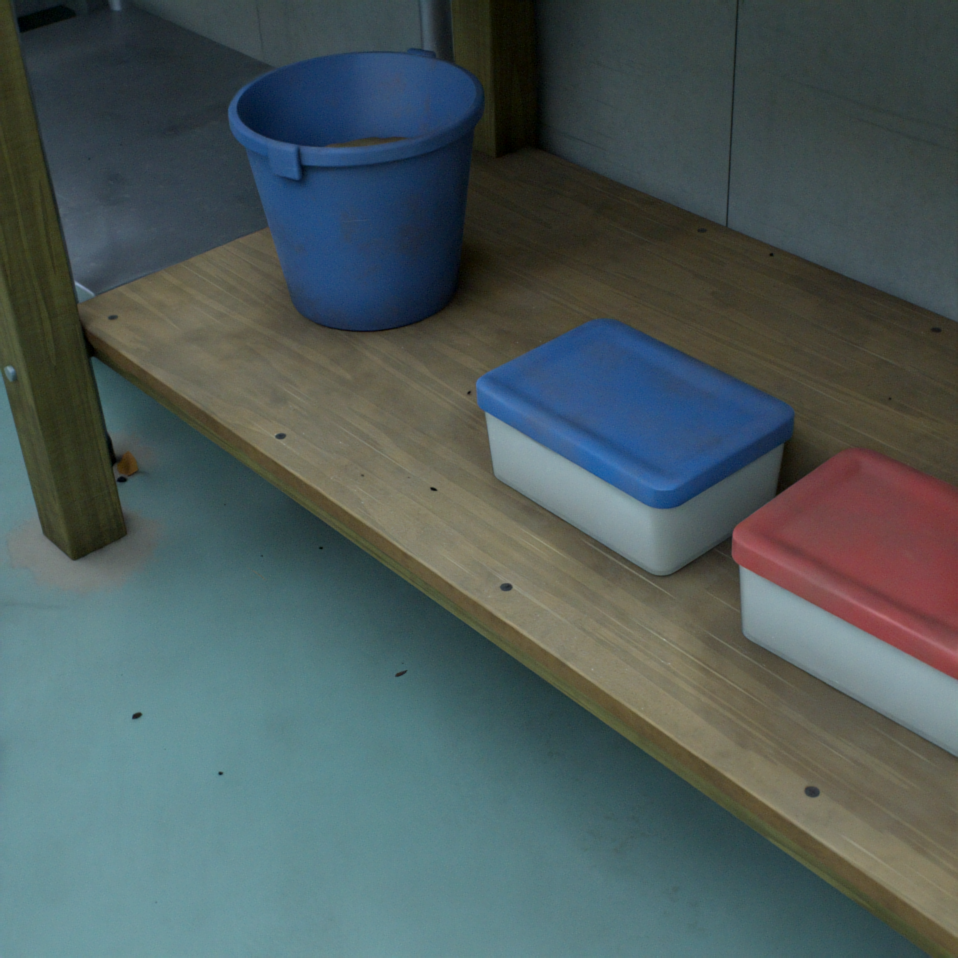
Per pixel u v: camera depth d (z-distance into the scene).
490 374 1.237
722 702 1.058
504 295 1.516
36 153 1.396
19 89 1.361
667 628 1.120
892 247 1.506
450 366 1.418
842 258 1.559
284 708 1.425
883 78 1.434
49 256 1.447
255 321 1.500
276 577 1.576
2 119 1.362
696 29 1.580
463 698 1.423
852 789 0.990
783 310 1.467
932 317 1.443
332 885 1.259
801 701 1.055
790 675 1.075
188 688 1.452
